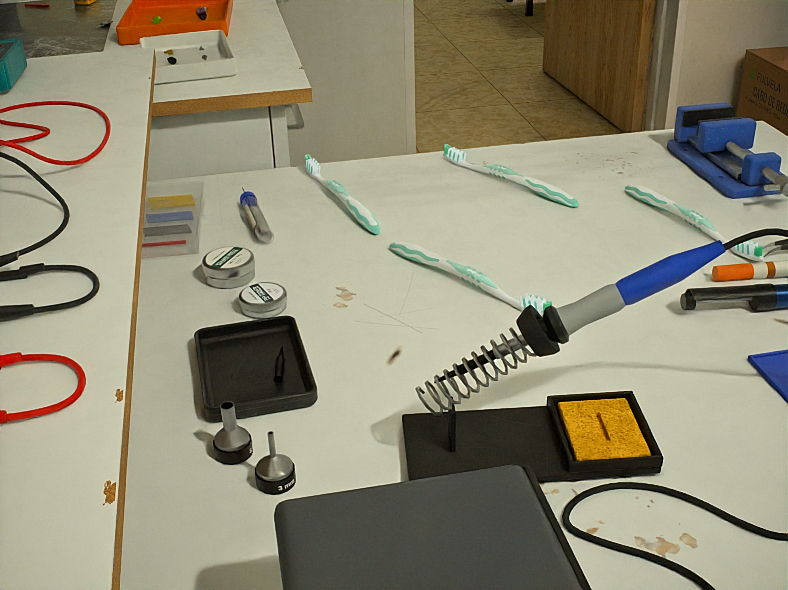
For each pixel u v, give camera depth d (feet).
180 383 2.276
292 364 2.317
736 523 1.800
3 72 2.696
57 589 1.082
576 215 3.026
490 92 12.150
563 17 11.903
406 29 8.945
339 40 8.871
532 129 10.930
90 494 1.224
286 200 3.192
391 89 9.212
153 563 1.765
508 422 2.062
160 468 2.004
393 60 9.071
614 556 1.748
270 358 2.343
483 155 3.493
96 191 2.092
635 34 10.084
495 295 2.573
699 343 2.362
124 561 1.771
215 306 2.591
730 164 3.211
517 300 2.540
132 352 1.575
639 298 1.816
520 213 3.050
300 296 2.625
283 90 3.510
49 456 1.294
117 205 2.022
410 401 2.188
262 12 4.597
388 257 2.812
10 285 1.725
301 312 2.550
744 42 9.701
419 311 2.537
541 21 15.275
